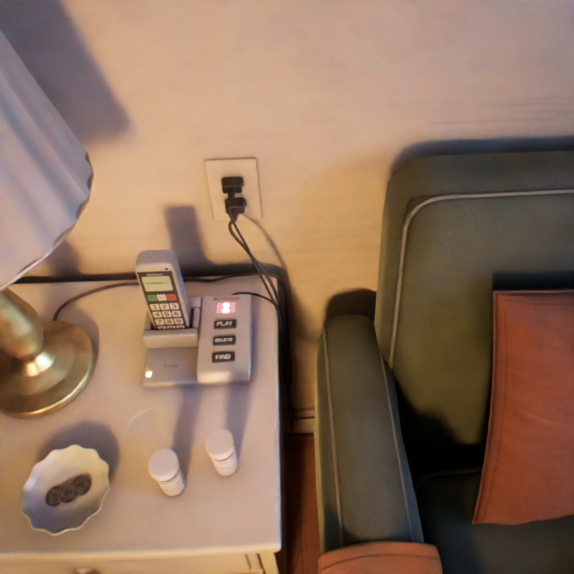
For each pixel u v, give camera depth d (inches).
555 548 28.41
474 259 26.80
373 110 27.93
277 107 27.27
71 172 20.08
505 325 25.49
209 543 22.03
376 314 32.35
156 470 21.76
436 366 30.73
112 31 23.85
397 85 27.11
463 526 29.51
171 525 22.51
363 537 23.63
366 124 28.45
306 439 49.00
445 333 29.34
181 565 23.99
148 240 32.34
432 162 27.02
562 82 27.90
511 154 27.79
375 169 30.47
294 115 27.67
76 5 22.92
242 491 23.80
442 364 30.65
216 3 23.55
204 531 22.40
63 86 25.32
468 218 25.69
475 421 33.71
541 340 24.65
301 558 41.55
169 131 27.55
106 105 26.22
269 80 26.25
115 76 25.28
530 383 25.18
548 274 27.80
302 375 43.73
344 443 27.20
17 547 21.31
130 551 21.60
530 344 24.80
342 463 26.50
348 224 33.04
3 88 17.20
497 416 27.04
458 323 28.93
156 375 27.48
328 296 37.36
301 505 44.79
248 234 32.78
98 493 23.09
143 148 28.06
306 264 35.01
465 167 26.58
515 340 25.21
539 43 26.31
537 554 28.24
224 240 32.92
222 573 26.10
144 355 29.04
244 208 30.13
